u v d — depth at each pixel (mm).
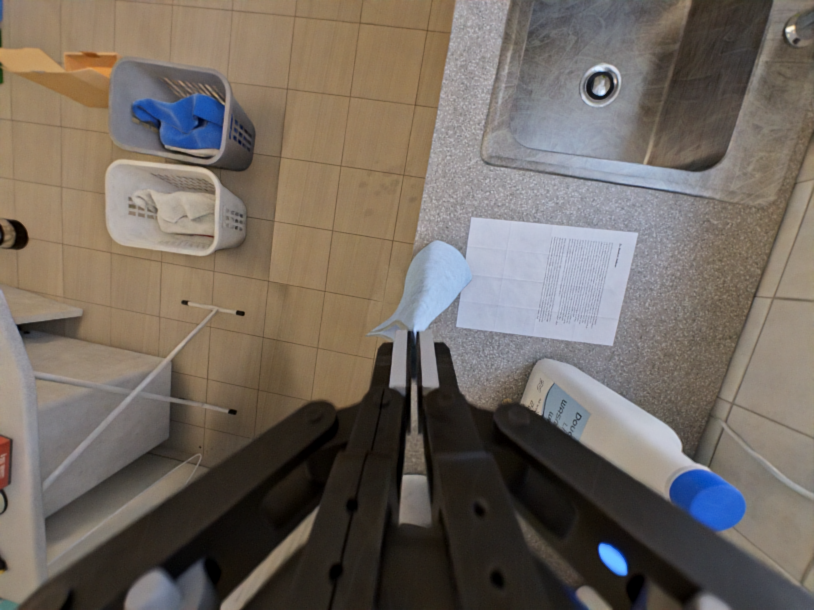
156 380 1502
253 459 61
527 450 61
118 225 1285
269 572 1076
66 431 1123
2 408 697
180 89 1267
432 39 1261
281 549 1167
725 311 477
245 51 1344
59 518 1211
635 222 471
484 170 482
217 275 1524
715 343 486
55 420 1079
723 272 469
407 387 83
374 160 1360
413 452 571
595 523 52
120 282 1587
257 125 1389
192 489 55
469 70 462
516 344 519
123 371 1365
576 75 594
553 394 429
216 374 1612
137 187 1331
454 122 476
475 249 501
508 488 72
